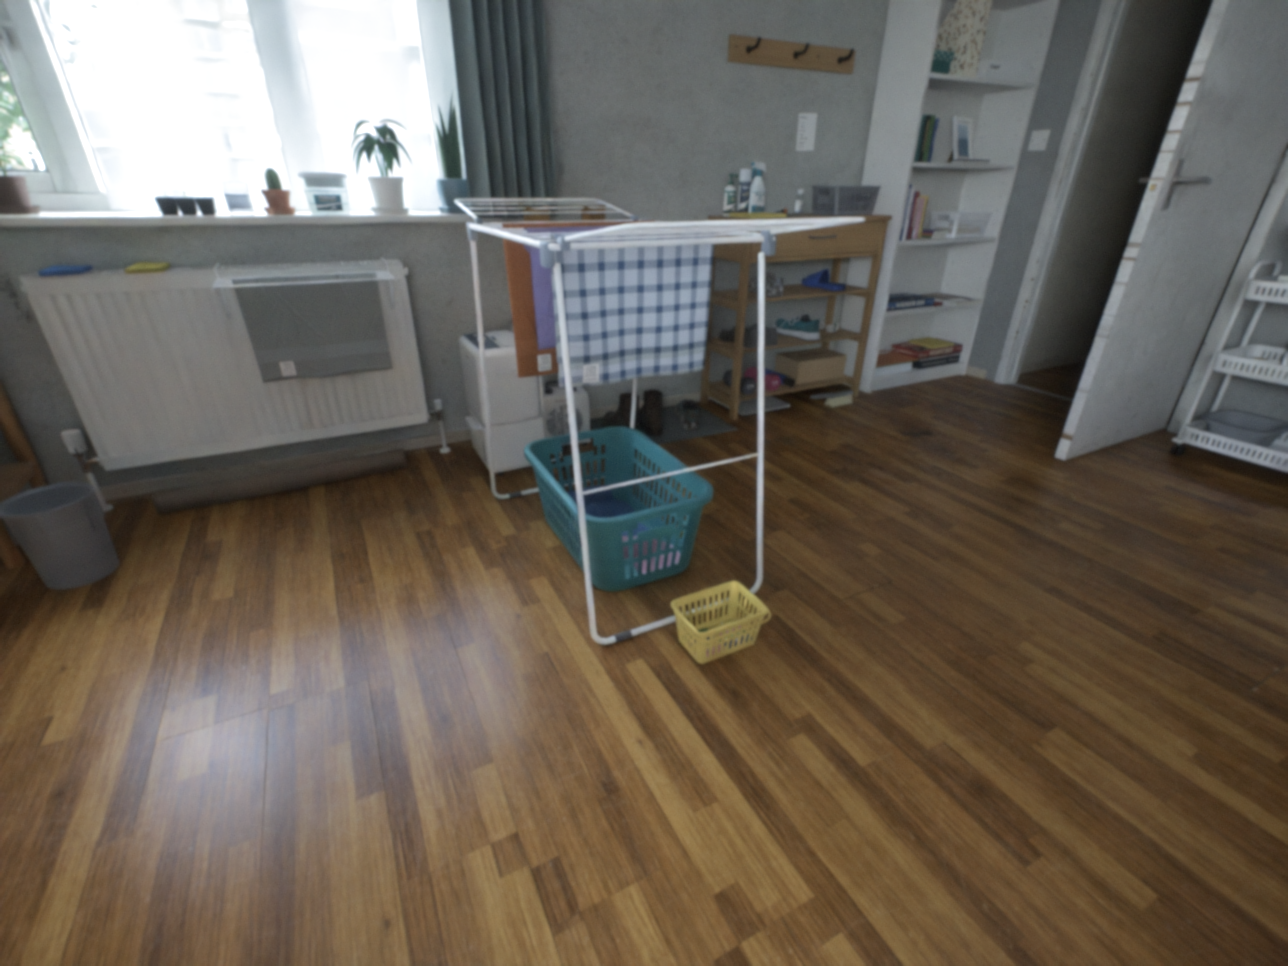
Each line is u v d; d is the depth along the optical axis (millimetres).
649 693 1344
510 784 1140
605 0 2235
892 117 2835
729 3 2441
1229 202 2287
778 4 2533
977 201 3320
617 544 1573
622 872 998
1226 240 2391
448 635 1510
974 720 1287
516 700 1323
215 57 1913
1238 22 1888
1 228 1765
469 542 1897
